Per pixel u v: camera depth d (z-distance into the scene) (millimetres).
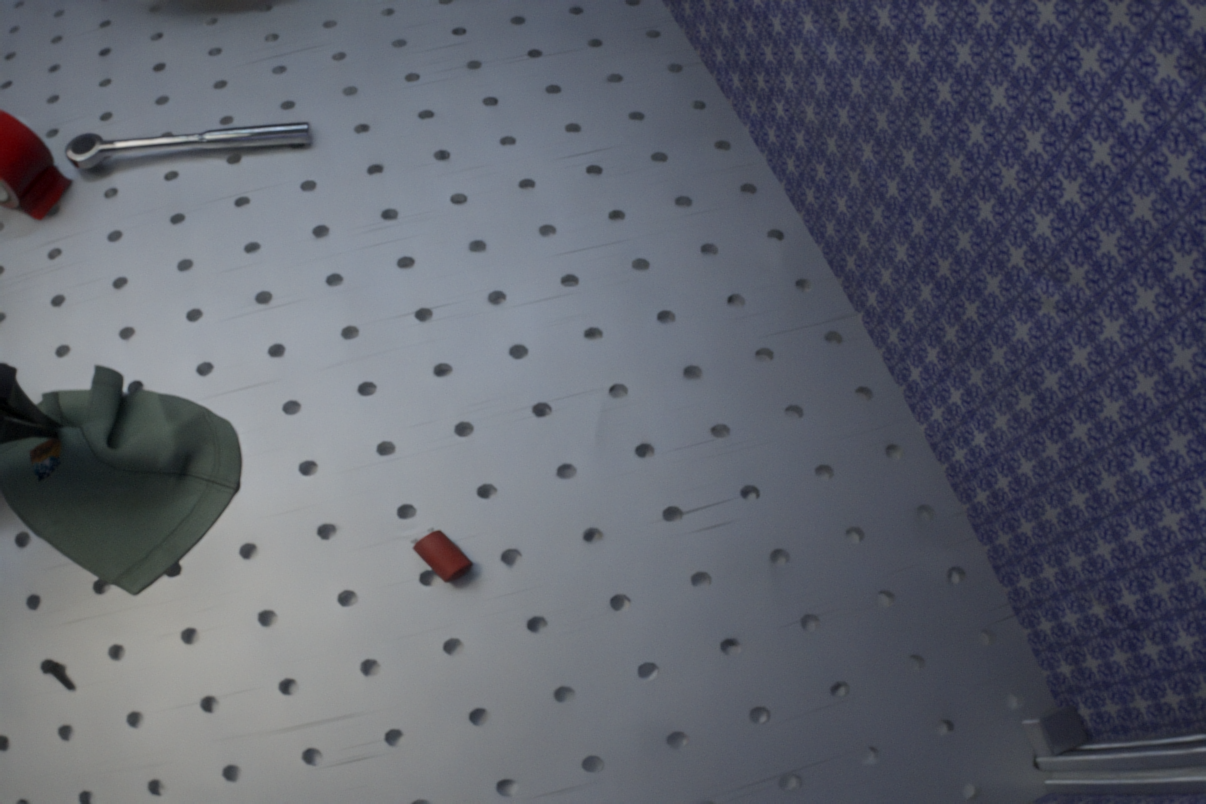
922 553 617
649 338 677
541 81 778
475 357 665
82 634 568
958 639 593
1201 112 319
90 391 594
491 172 734
